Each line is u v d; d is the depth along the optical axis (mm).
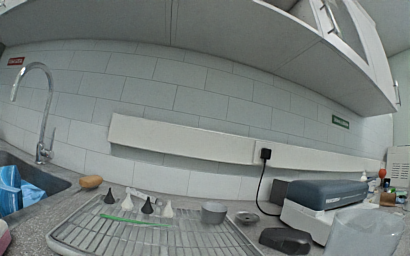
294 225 324
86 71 522
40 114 464
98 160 508
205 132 543
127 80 552
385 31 727
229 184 588
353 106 715
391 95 482
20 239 80
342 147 732
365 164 733
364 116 789
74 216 207
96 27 454
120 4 350
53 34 443
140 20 434
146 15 410
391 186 744
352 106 720
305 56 470
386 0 387
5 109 402
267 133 635
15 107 425
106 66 540
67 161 480
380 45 544
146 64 570
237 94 624
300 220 311
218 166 586
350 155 748
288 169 642
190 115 584
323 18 368
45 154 395
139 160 538
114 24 448
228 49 556
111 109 533
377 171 787
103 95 530
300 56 481
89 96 519
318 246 228
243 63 640
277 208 512
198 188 566
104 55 540
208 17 403
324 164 637
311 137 682
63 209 227
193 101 590
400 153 676
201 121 589
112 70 543
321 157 635
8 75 410
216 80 614
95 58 532
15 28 285
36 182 343
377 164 789
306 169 612
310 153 622
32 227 122
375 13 638
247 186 600
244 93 631
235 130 610
